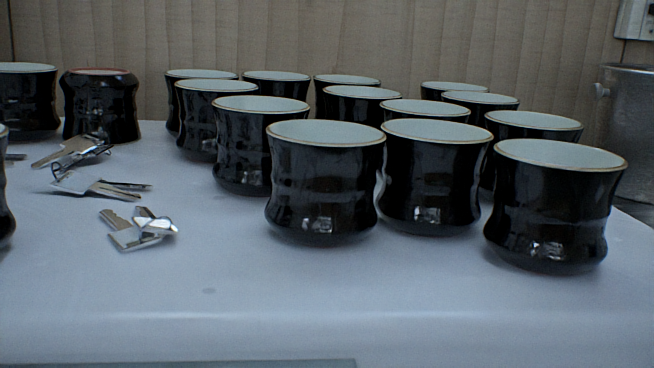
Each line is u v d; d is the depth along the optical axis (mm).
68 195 448
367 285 335
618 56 888
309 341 294
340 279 340
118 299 301
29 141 596
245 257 361
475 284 345
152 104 824
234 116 447
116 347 281
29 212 409
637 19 834
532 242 356
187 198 459
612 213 492
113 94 587
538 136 457
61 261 339
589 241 355
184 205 443
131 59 803
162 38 800
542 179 343
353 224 376
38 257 342
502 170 366
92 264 338
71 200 438
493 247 376
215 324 290
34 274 322
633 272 377
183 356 286
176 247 368
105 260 344
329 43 830
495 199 379
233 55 818
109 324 283
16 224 353
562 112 903
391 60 847
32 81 577
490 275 358
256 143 453
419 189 399
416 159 393
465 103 574
